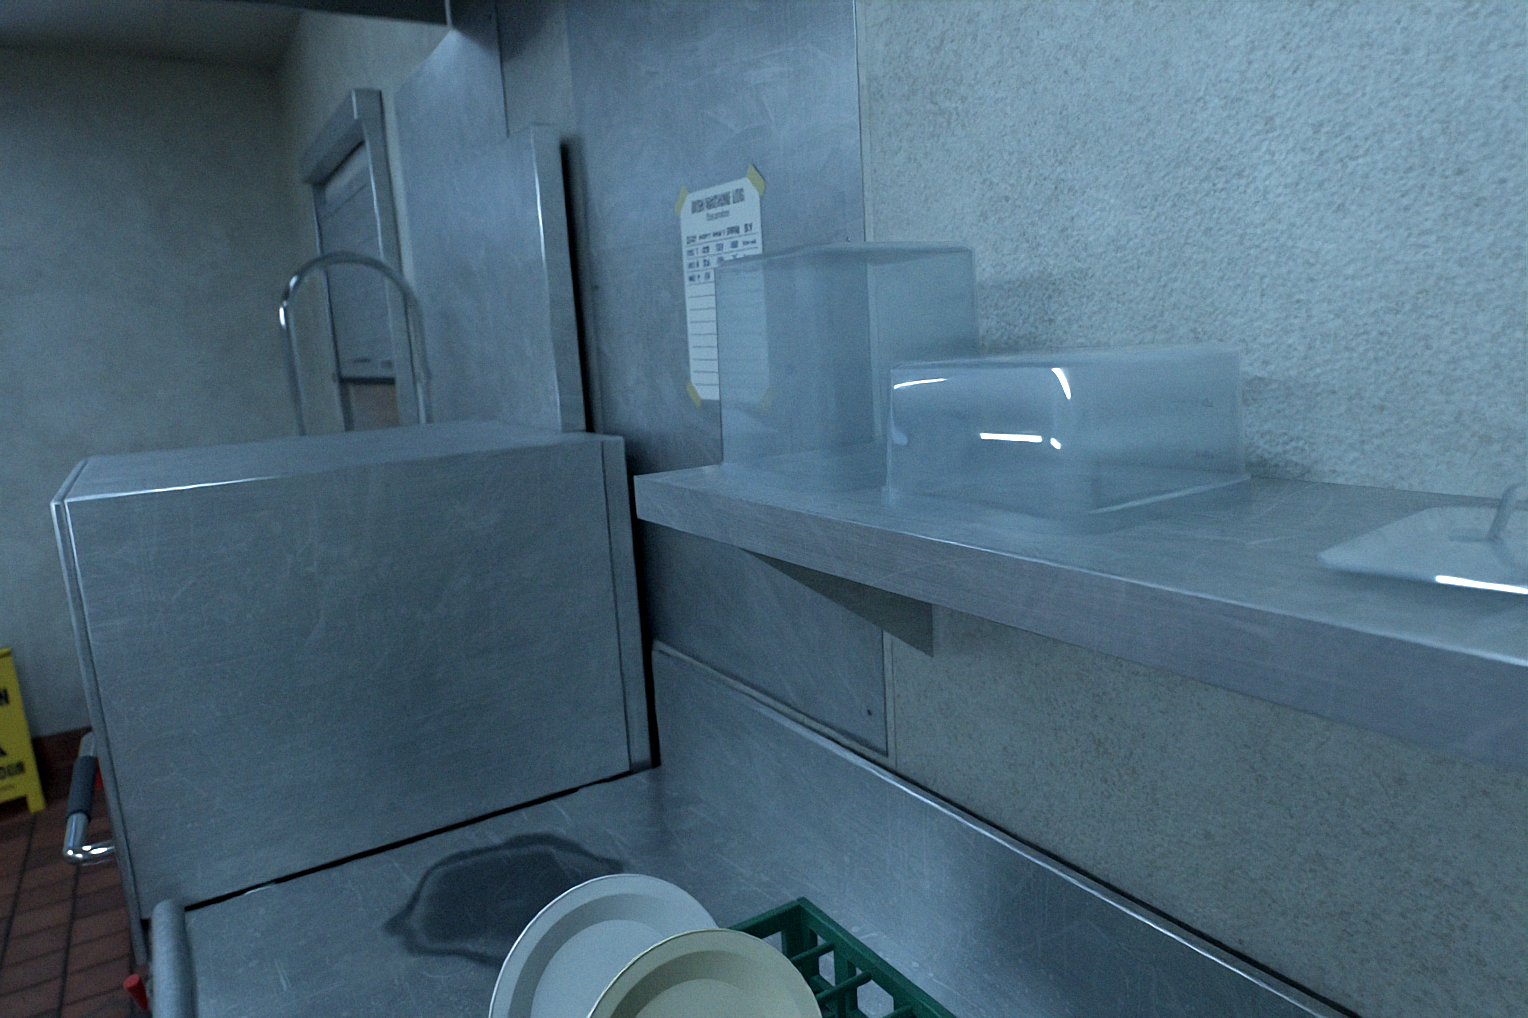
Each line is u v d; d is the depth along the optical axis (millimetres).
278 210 4227
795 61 1105
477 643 1463
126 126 3914
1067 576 485
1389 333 626
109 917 2904
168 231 4027
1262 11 664
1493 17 556
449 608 1435
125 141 3918
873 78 1004
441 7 2105
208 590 1269
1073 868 926
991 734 995
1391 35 601
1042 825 952
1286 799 732
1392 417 631
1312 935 730
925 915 1075
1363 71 617
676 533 1538
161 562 1238
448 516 1419
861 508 674
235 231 4152
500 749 1500
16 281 3788
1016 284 882
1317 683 385
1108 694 860
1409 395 621
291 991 1115
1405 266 612
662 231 1433
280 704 1330
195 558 1257
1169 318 757
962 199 923
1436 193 592
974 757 1022
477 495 1438
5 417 3817
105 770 1231
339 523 1343
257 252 4204
